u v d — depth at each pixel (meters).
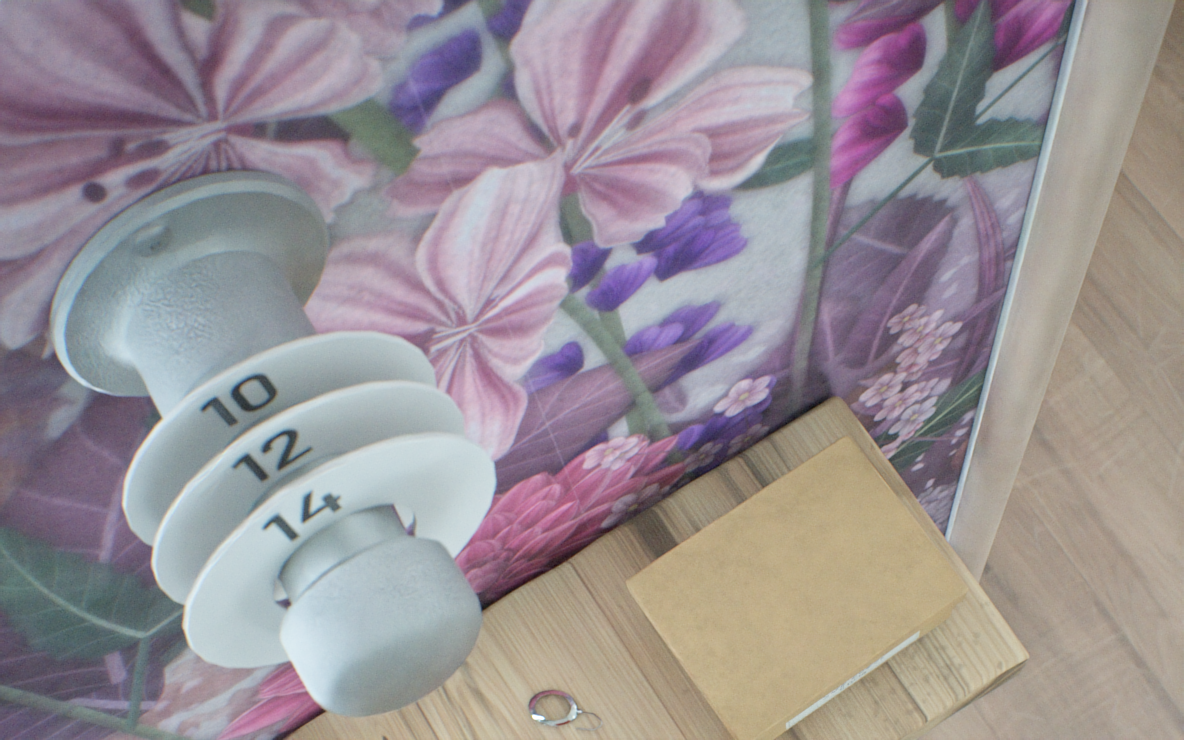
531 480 0.623
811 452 0.718
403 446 0.338
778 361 0.663
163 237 0.350
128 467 0.440
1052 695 1.645
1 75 0.283
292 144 0.362
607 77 0.414
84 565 0.471
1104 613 1.666
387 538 0.351
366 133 0.376
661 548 0.709
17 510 0.422
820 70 0.474
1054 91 0.579
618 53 0.407
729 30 0.427
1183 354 1.743
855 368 0.722
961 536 0.833
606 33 0.396
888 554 0.660
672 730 0.687
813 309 0.636
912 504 0.710
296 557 0.347
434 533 0.386
